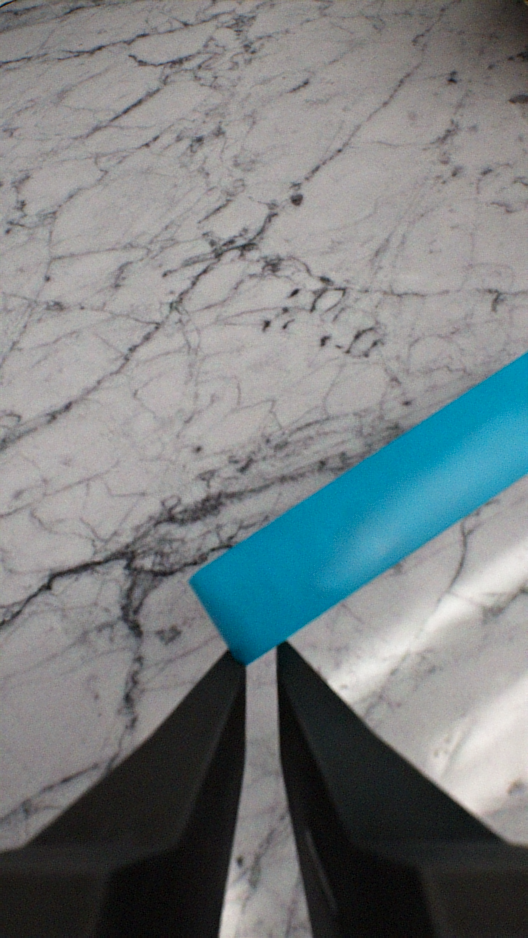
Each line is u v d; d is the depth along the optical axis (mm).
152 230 290
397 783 74
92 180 302
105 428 256
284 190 294
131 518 242
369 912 59
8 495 248
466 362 258
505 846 59
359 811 69
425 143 300
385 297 271
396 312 268
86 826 67
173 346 268
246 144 305
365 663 220
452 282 272
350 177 295
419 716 213
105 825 67
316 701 94
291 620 106
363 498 111
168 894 61
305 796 88
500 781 205
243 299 274
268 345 266
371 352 262
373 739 83
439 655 219
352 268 277
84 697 220
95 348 270
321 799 77
